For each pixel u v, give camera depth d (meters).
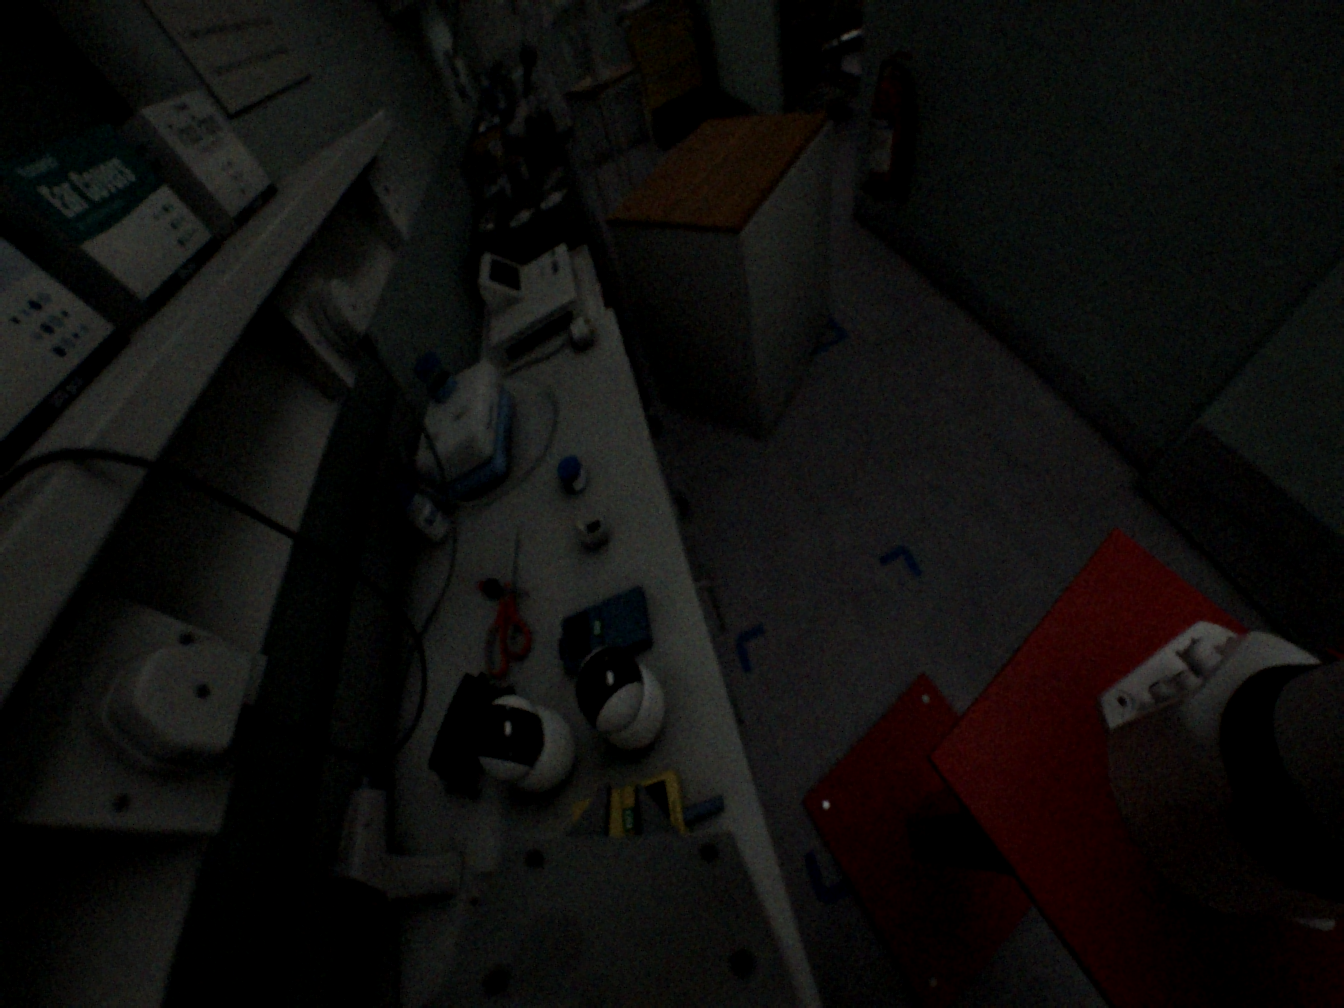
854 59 3.840
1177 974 0.259
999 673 0.389
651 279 1.535
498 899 0.111
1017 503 1.347
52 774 0.129
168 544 0.206
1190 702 0.267
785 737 1.234
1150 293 1.079
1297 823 0.194
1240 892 0.243
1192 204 0.920
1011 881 0.911
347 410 0.694
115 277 0.272
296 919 0.369
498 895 0.113
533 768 0.398
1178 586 0.371
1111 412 1.304
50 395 0.221
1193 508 1.091
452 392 0.722
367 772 0.503
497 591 0.611
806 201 1.444
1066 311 1.353
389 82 1.281
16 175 0.227
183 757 0.157
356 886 0.316
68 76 0.378
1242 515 0.975
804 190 1.405
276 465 0.289
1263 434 0.886
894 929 0.938
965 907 0.916
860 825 1.063
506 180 1.701
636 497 0.622
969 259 1.704
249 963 0.332
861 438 1.655
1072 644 0.379
